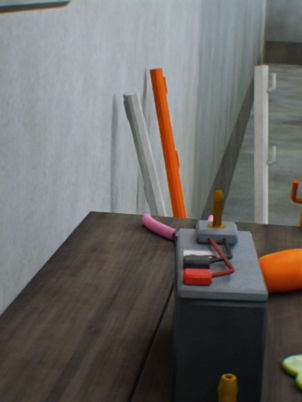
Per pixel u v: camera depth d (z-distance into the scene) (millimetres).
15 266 818
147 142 1268
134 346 720
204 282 597
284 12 12619
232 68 4325
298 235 1057
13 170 789
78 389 640
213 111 3234
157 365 685
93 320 772
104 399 626
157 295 839
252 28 6822
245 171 5377
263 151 1620
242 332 600
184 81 2165
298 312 807
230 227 702
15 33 763
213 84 3137
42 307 797
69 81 976
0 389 634
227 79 3970
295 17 12612
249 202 4618
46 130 893
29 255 864
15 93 777
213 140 3346
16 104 783
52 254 957
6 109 755
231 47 4108
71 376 660
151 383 654
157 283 872
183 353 605
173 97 1962
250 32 6448
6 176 770
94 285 860
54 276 881
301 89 9777
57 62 916
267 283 838
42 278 874
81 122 1052
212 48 2973
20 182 814
